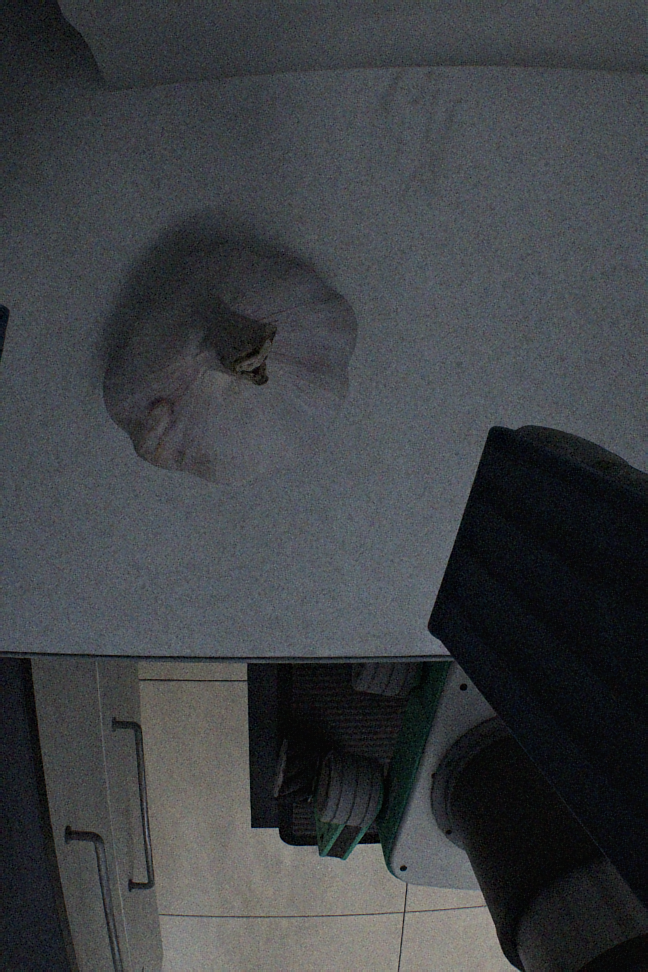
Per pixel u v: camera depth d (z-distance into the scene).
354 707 1.199
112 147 0.188
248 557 0.209
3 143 0.185
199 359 0.150
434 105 0.190
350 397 0.203
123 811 0.936
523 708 0.055
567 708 0.051
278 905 1.269
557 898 0.532
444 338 0.201
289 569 0.210
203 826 1.231
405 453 0.206
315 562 0.210
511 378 0.204
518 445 0.066
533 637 0.056
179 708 1.190
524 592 0.060
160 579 0.208
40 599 0.208
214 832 1.234
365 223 0.195
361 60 0.182
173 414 0.159
